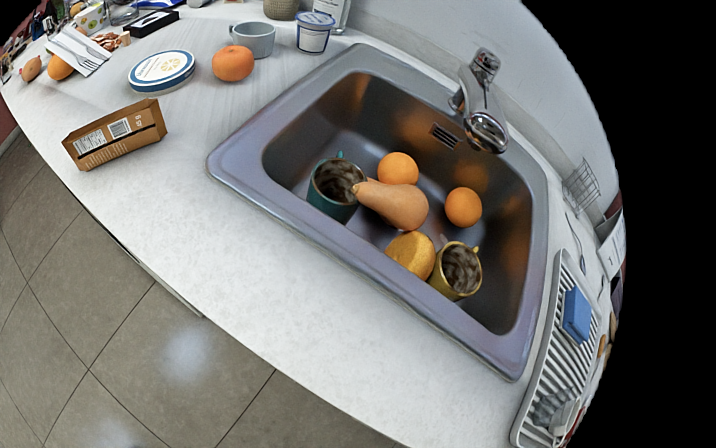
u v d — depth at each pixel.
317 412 0.997
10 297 1.029
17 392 0.844
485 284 0.397
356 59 0.432
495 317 0.322
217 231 0.287
